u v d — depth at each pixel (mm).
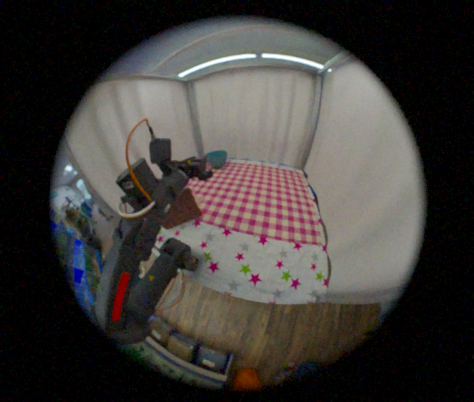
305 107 378
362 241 128
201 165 190
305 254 299
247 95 449
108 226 1157
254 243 355
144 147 366
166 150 127
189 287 750
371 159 100
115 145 183
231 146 832
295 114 460
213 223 422
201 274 275
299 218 416
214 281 261
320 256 279
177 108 449
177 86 310
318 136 452
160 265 157
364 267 86
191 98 466
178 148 631
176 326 372
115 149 192
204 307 608
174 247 203
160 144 111
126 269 65
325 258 267
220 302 663
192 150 811
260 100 449
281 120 531
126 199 90
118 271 50
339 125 218
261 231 387
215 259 316
